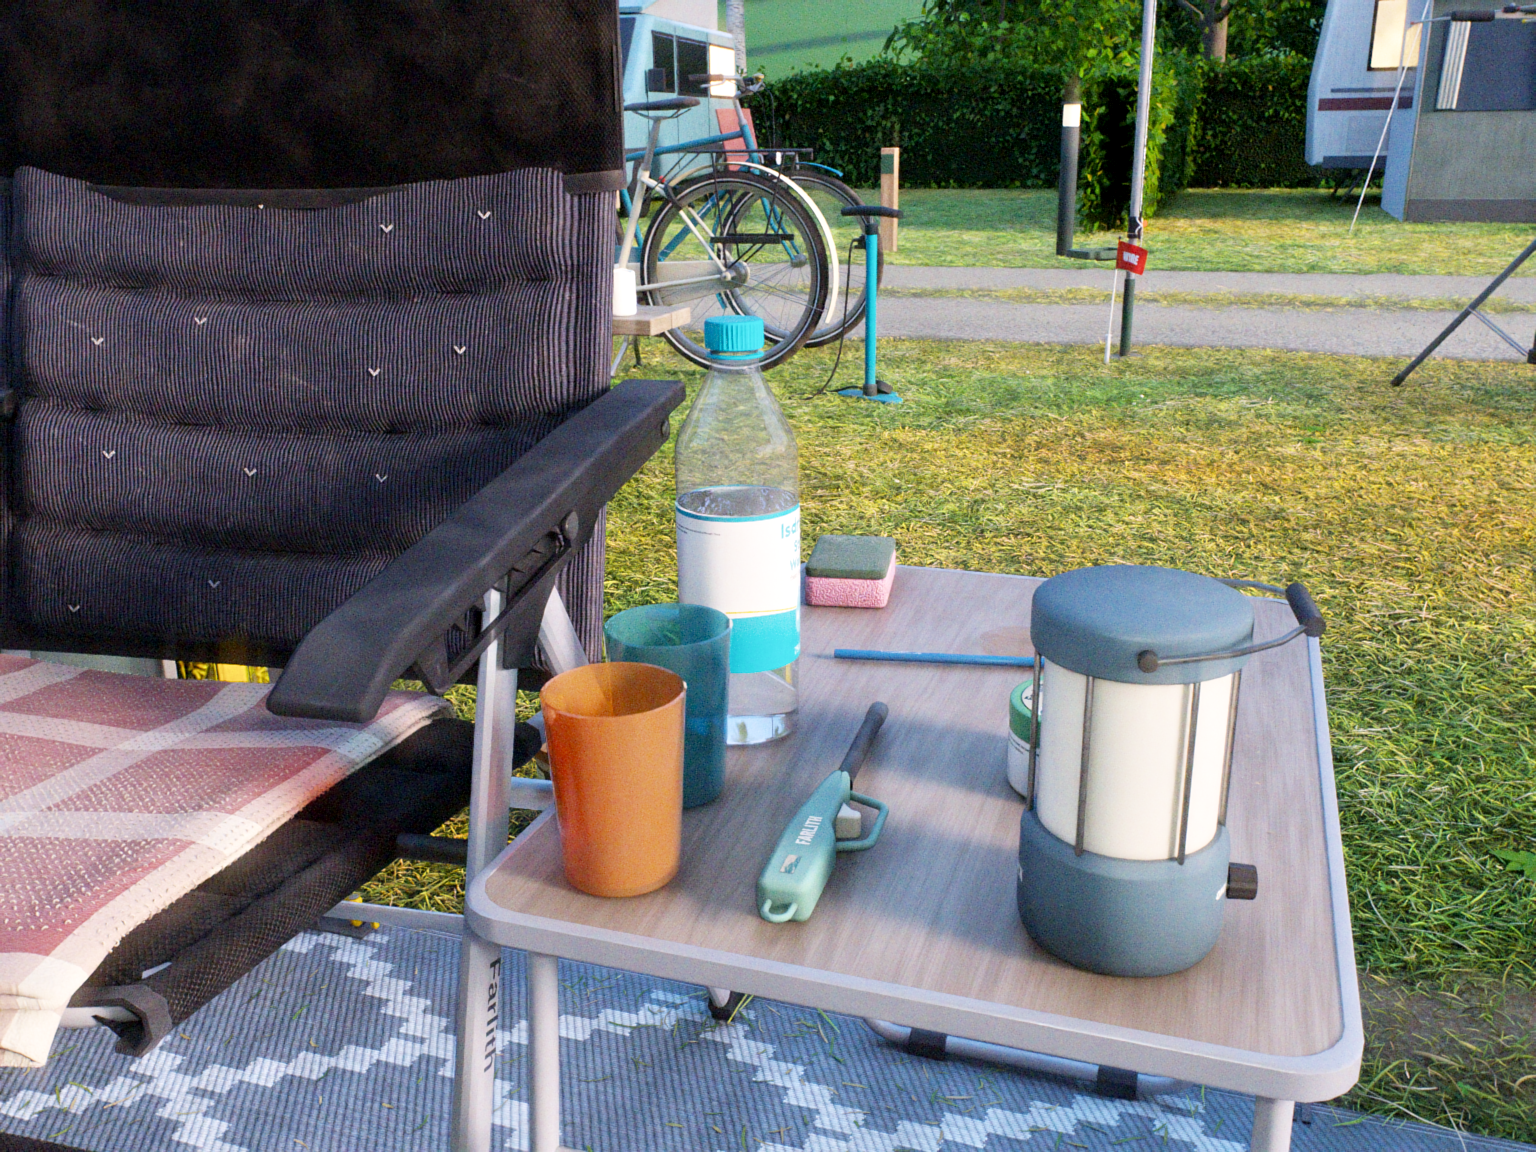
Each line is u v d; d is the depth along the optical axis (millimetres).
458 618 657
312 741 867
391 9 966
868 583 1063
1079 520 3097
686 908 663
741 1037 1354
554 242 997
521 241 999
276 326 1061
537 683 1037
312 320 1054
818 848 672
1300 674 933
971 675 939
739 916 656
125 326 1083
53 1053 1345
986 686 920
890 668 953
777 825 741
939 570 1160
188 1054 1342
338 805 819
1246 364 5070
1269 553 2798
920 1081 1287
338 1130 1234
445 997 1421
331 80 994
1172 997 591
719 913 659
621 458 875
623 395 966
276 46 996
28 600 1114
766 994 618
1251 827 732
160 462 1090
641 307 3422
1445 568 2722
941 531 3027
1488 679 2177
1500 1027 1357
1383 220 11692
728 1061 1319
